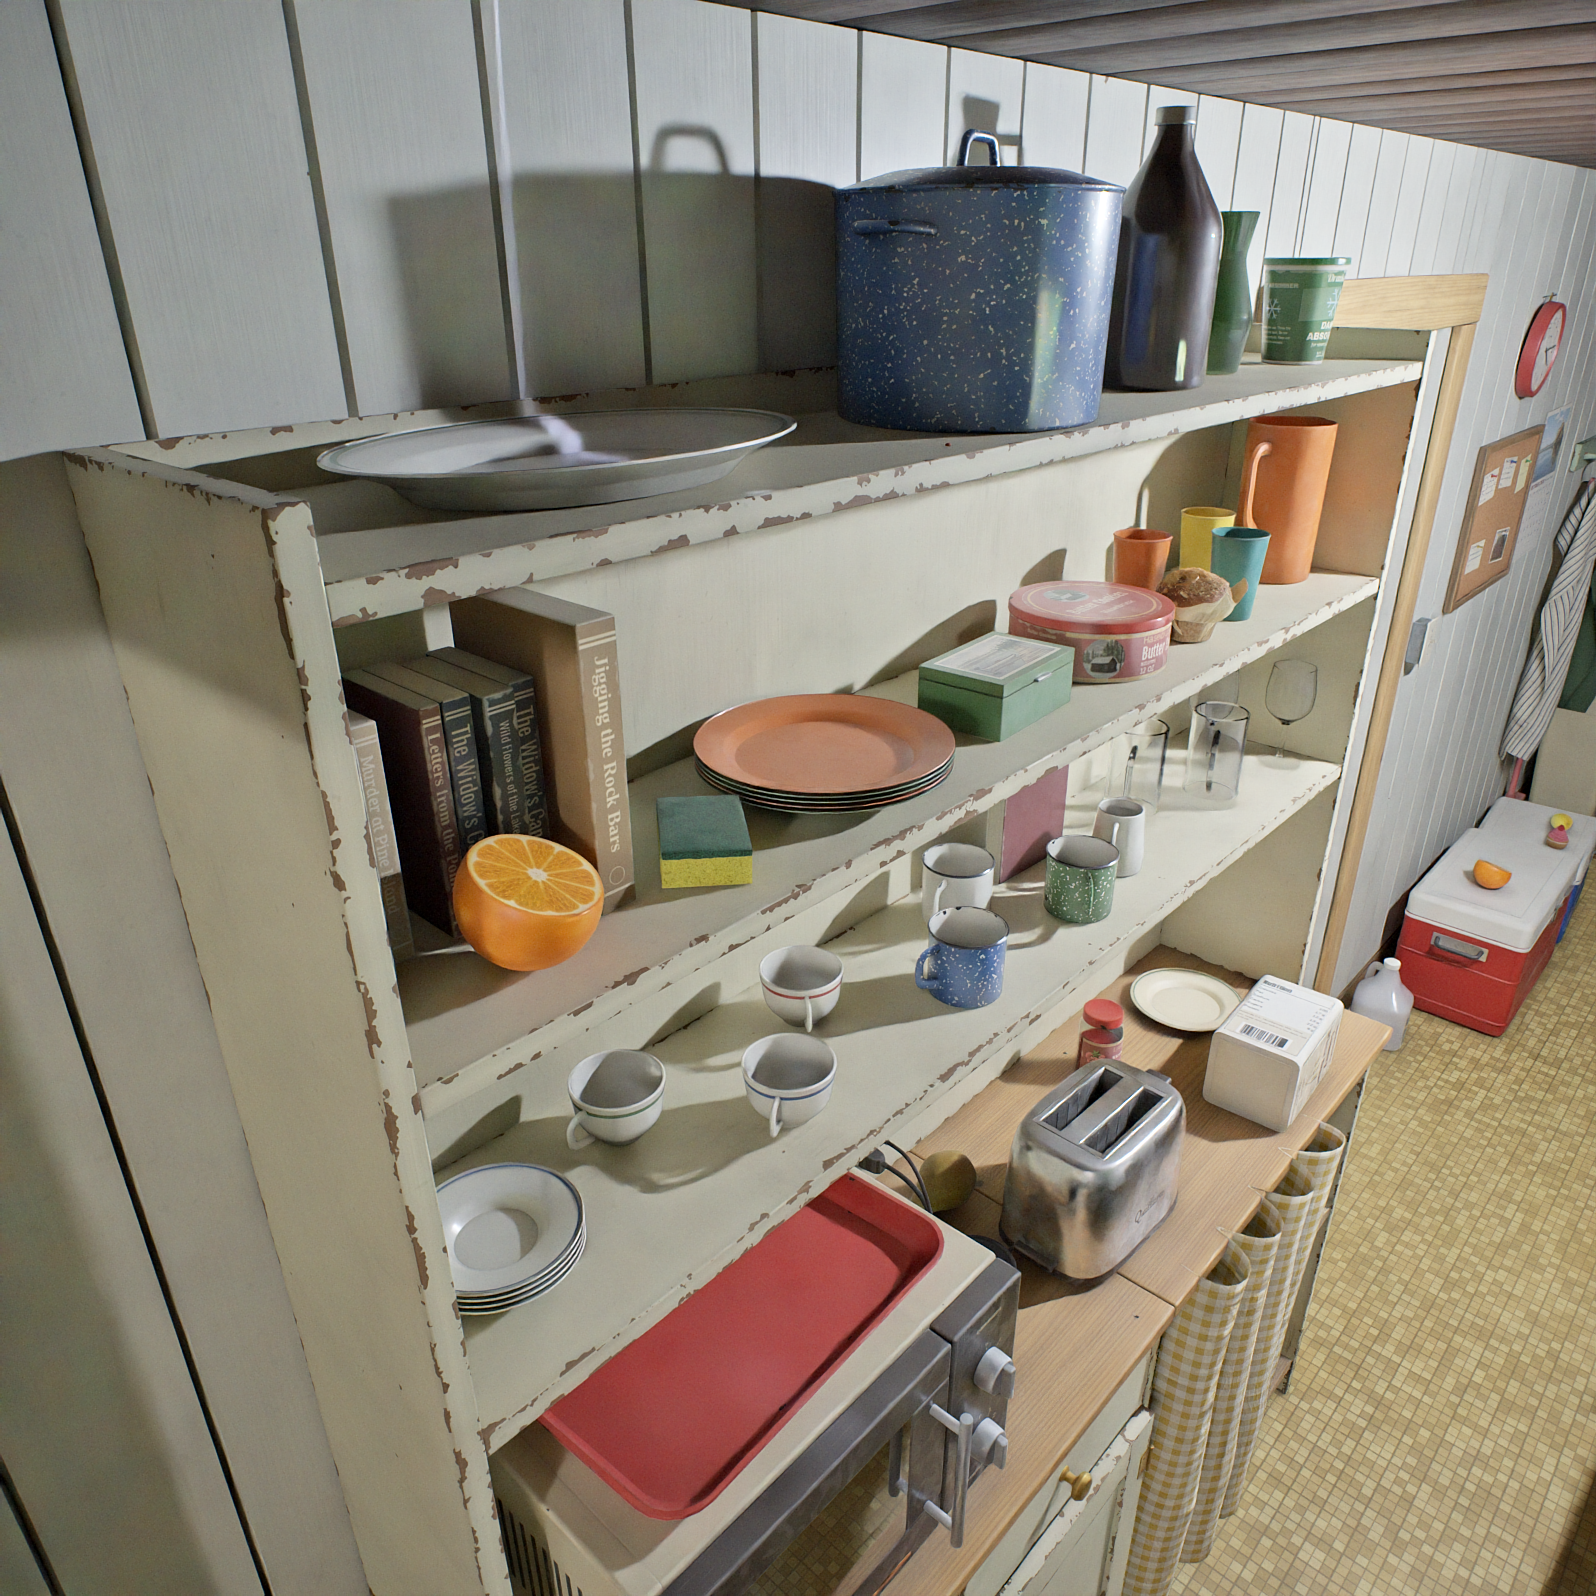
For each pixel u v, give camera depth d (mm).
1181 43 1141
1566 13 999
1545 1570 2044
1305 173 1784
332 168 759
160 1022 839
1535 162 2591
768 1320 1102
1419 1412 2328
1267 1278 1605
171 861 804
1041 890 1514
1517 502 3289
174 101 685
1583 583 3859
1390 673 2810
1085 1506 1422
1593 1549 2076
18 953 755
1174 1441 1616
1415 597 2783
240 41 700
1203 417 1176
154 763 759
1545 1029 3468
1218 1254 1540
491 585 626
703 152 967
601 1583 901
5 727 713
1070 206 928
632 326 965
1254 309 1783
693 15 923
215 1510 997
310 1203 842
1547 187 2711
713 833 920
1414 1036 3444
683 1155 1075
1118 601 1374
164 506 605
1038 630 1331
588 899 785
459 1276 905
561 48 850
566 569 659
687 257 986
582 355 938
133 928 806
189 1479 968
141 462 643
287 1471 1043
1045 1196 1462
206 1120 887
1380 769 3080
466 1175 999
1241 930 2096
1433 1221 2787
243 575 564
